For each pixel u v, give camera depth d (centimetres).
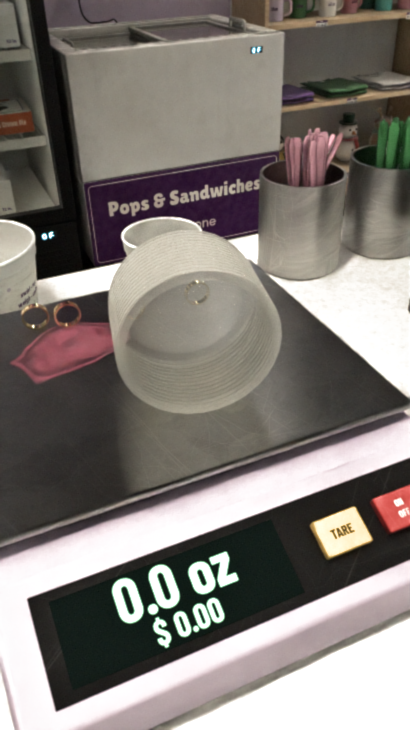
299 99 294.1
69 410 42.4
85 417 41.8
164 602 33.4
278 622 33.8
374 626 37.5
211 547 35.4
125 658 31.7
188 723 33.3
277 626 33.6
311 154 65.2
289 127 329.5
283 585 34.8
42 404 43.0
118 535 35.4
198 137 245.4
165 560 34.6
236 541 35.8
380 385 43.8
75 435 40.3
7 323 51.7
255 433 40.1
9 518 34.9
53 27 265.7
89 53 213.9
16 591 32.8
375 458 40.0
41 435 40.4
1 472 37.8
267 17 263.0
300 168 67.3
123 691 31.0
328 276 73.4
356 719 33.2
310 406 42.1
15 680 30.6
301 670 35.5
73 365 46.6
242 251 79.4
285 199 67.5
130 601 33.2
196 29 261.1
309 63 315.3
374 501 37.8
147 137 237.2
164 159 244.5
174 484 36.9
